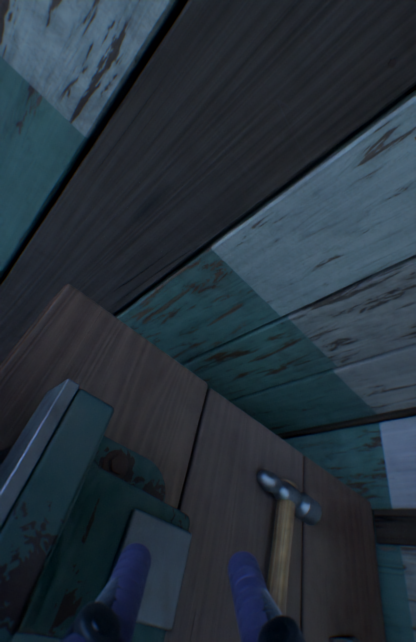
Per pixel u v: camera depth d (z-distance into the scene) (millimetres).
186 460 340
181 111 340
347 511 511
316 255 428
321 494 480
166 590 195
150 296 552
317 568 414
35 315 666
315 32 275
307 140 335
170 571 201
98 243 493
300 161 351
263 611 111
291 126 329
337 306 483
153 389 345
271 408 735
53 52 325
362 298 463
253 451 415
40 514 130
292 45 284
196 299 534
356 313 485
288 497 393
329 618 395
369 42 273
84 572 172
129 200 428
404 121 306
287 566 351
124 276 531
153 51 356
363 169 343
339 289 462
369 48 276
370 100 301
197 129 349
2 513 122
